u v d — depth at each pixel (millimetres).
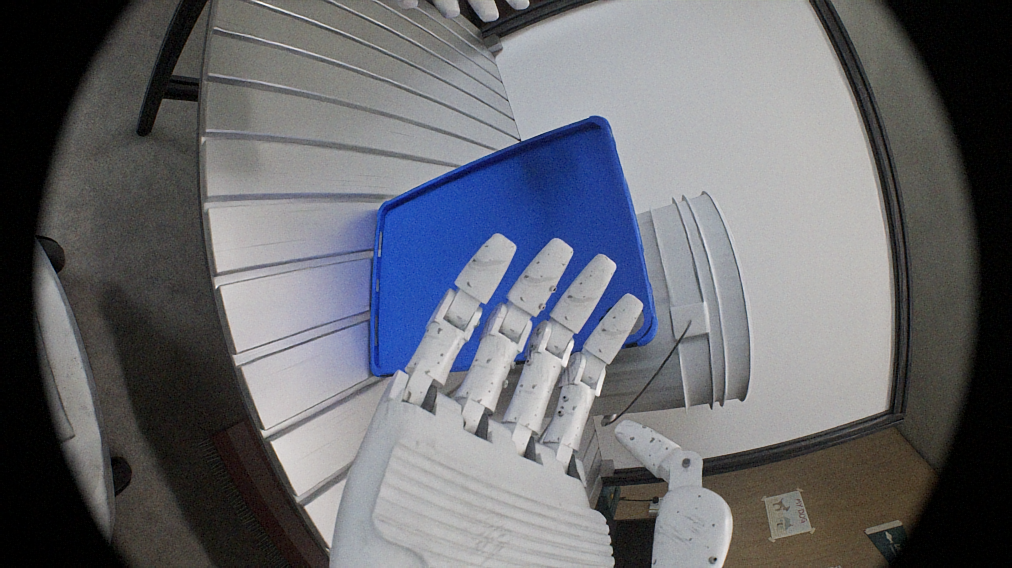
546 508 83
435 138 513
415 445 77
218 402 655
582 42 750
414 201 359
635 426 123
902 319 475
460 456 87
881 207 495
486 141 679
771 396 701
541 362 133
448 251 317
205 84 195
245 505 617
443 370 114
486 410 119
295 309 263
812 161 570
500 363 125
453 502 69
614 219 247
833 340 607
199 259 681
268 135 254
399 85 454
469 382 119
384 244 366
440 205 337
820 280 610
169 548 387
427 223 340
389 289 344
